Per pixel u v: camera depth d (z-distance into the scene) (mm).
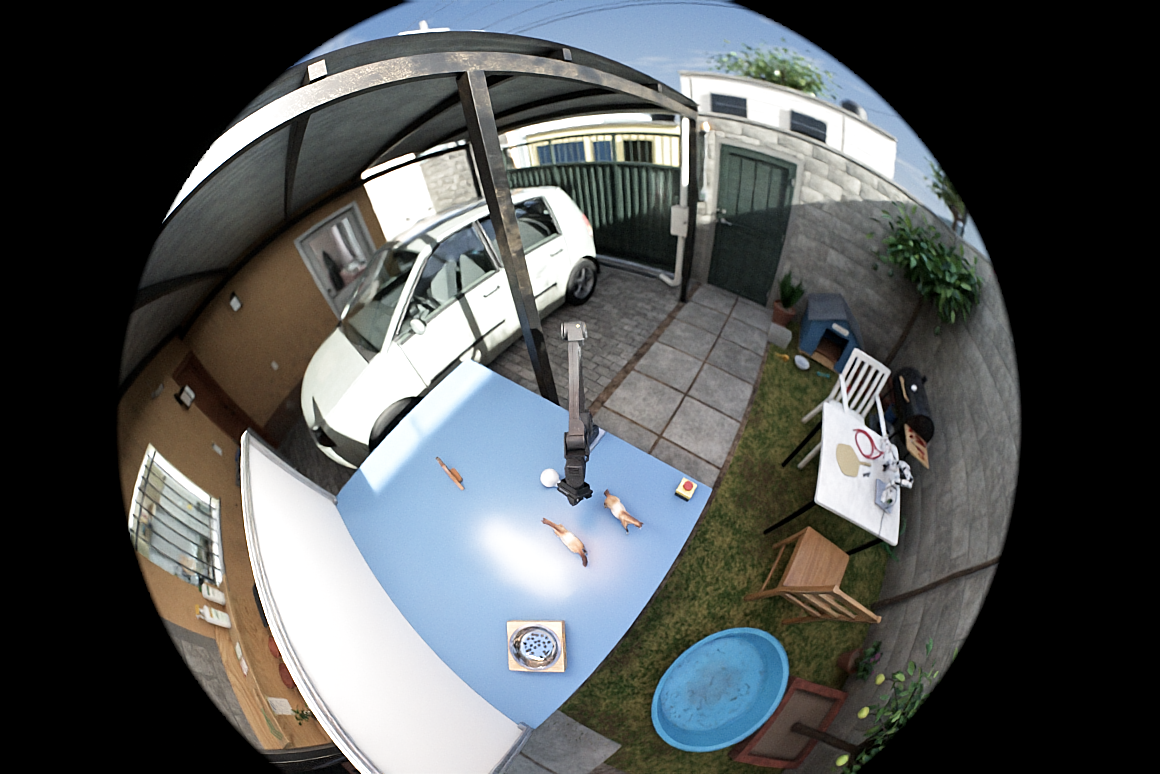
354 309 2396
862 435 1115
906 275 1051
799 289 2359
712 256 3005
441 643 865
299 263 2034
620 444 1319
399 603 967
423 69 240
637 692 1141
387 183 4005
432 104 780
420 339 1826
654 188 2662
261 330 1961
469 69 324
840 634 951
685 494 1087
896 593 770
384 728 281
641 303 3177
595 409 2363
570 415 904
